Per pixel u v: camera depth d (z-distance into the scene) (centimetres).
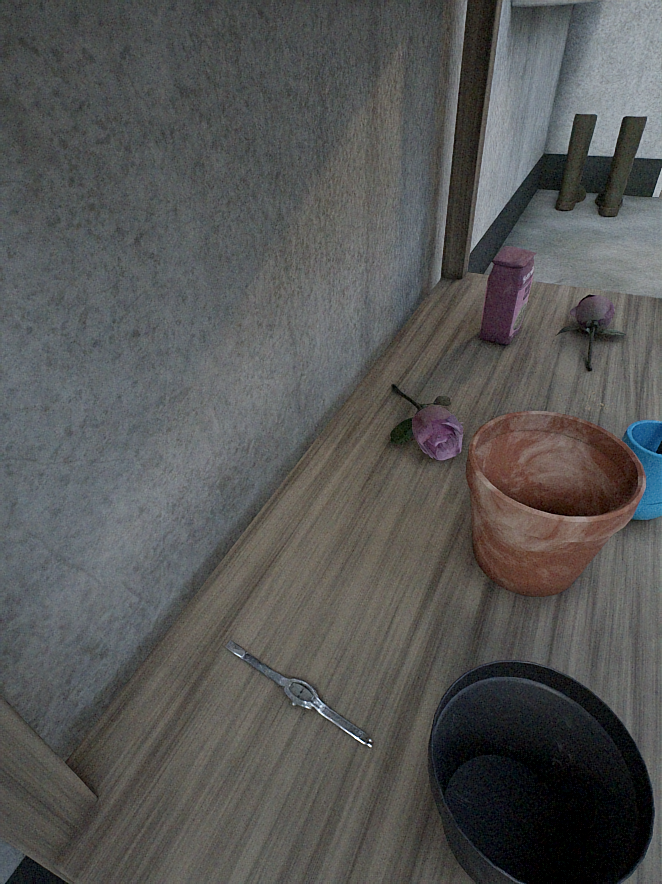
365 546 59.9
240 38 45.9
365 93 69.8
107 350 41.2
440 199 114.1
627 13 213.7
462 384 84.6
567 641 50.0
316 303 72.2
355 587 55.7
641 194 246.7
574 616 52.0
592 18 219.0
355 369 92.7
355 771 42.2
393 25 72.3
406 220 97.4
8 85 29.9
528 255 87.7
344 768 42.4
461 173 104.2
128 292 41.6
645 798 30.8
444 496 65.4
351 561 58.3
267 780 42.0
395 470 69.5
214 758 43.4
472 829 38.8
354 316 86.0
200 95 43.3
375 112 74.0
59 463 39.7
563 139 247.7
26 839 35.1
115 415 43.7
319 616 53.2
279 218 58.6
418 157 94.7
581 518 43.4
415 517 63.0
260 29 47.9
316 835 39.1
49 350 36.5
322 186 65.6
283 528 62.4
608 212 224.9
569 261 189.8
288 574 57.3
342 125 66.3
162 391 48.2
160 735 44.9
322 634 51.6
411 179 94.3
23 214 32.5
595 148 244.4
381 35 69.8
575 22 222.0
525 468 58.3
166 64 39.4
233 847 38.7
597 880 30.2
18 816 33.9
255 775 42.3
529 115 190.1
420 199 101.7
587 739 36.1
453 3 91.3
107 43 34.7
